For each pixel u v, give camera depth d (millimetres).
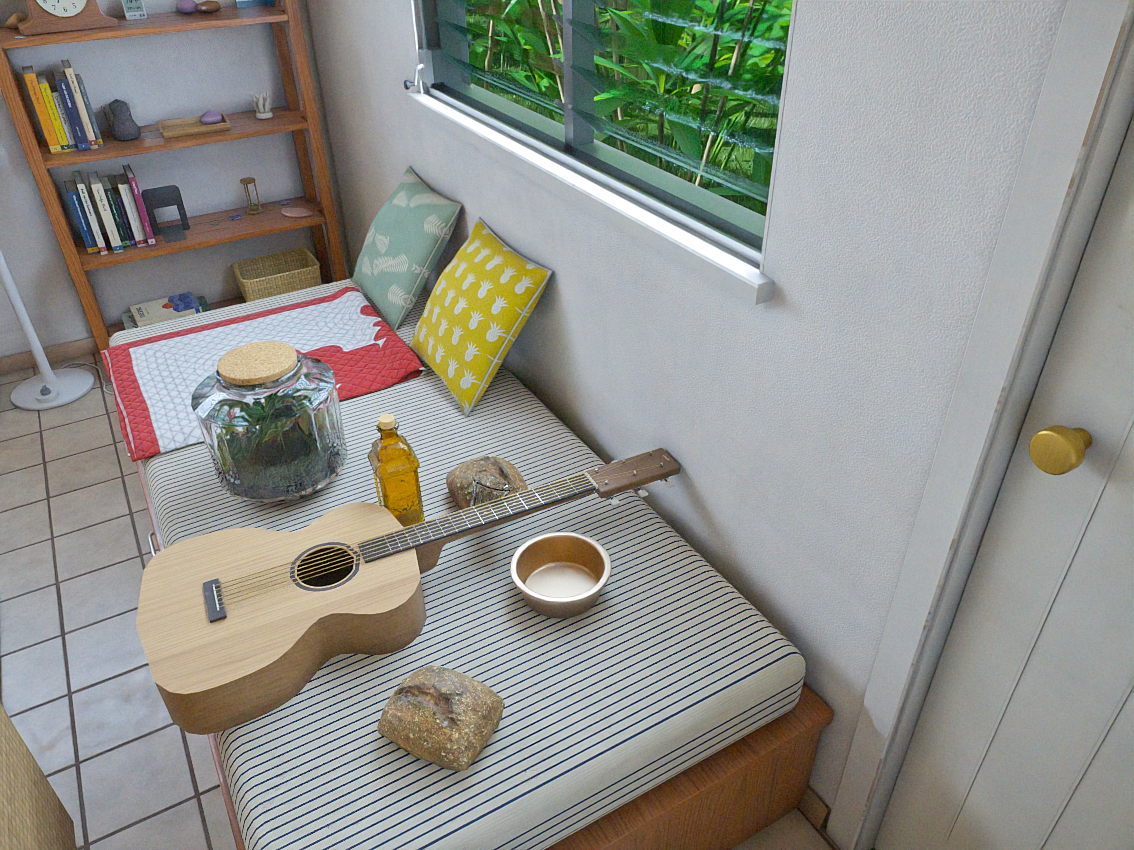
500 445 1903
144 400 2057
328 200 3081
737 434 1484
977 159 931
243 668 1270
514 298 1941
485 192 2122
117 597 2140
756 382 1393
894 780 1449
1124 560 964
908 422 1132
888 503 1210
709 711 1321
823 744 1539
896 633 1260
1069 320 936
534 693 1343
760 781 1490
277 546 1492
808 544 1401
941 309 1032
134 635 2035
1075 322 931
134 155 2957
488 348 1965
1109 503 959
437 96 2253
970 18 890
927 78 955
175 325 2414
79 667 1958
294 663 1321
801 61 1107
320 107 3190
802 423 1322
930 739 1342
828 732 1513
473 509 1560
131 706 1865
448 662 1397
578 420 2044
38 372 3083
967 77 913
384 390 2105
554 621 1467
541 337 2088
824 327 1217
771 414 1384
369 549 1475
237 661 1281
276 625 1339
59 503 2456
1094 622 1022
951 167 962
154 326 2411
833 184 1122
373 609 1364
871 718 1373
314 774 1231
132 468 2590
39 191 2615
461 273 2075
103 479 2547
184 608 1373
